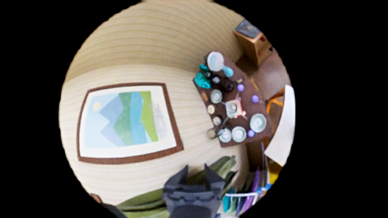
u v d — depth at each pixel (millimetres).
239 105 273
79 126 112
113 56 299
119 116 265
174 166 281
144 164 236
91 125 169
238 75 274
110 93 279
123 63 419
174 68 668
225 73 326
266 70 273
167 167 268
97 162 118
